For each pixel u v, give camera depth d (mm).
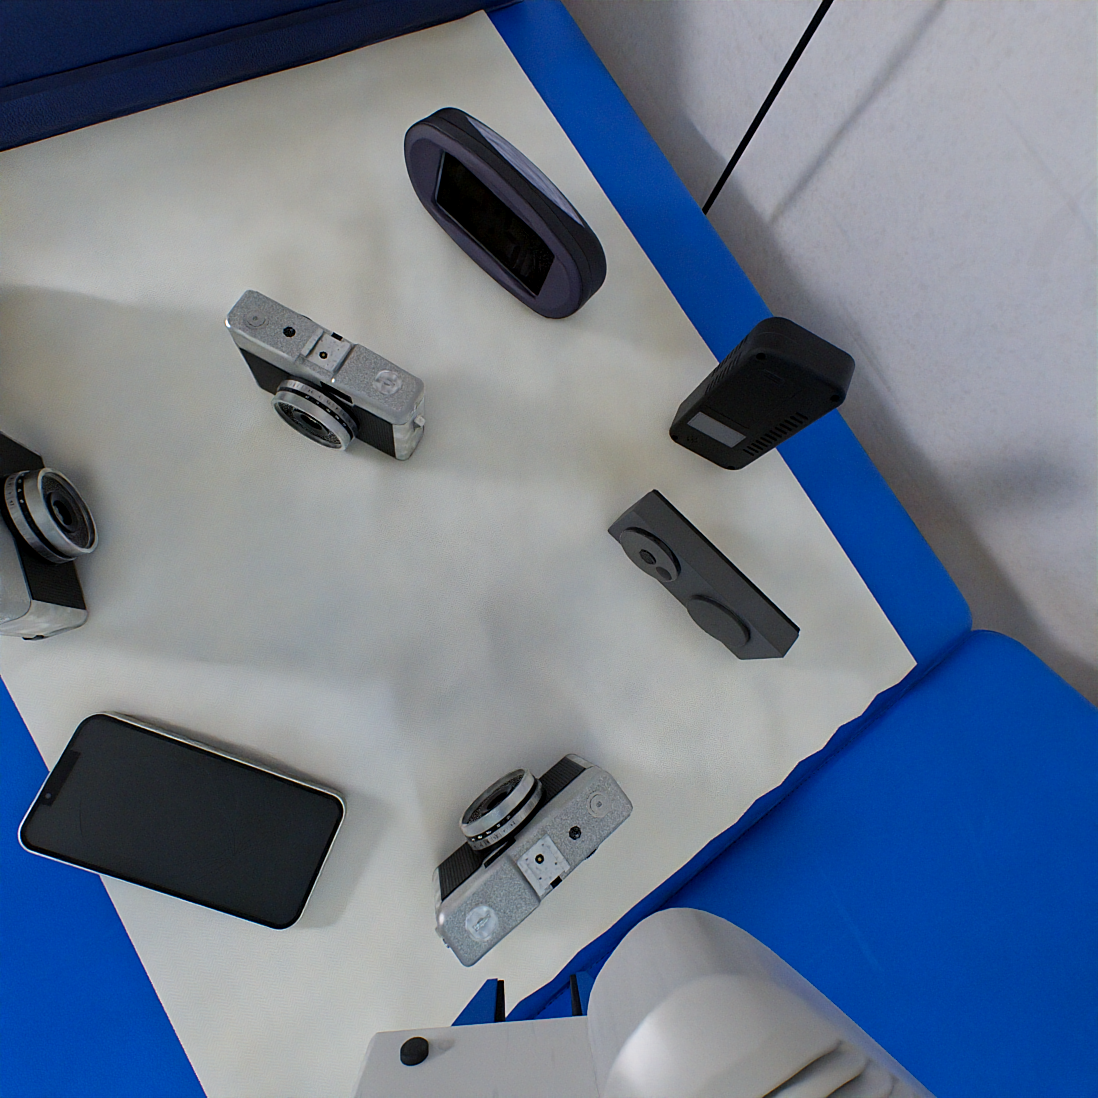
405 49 432
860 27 396
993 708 390
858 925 325
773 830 353
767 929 324
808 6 416
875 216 448
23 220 343
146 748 288
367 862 307
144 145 370
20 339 328
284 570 329
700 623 370
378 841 310
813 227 495
